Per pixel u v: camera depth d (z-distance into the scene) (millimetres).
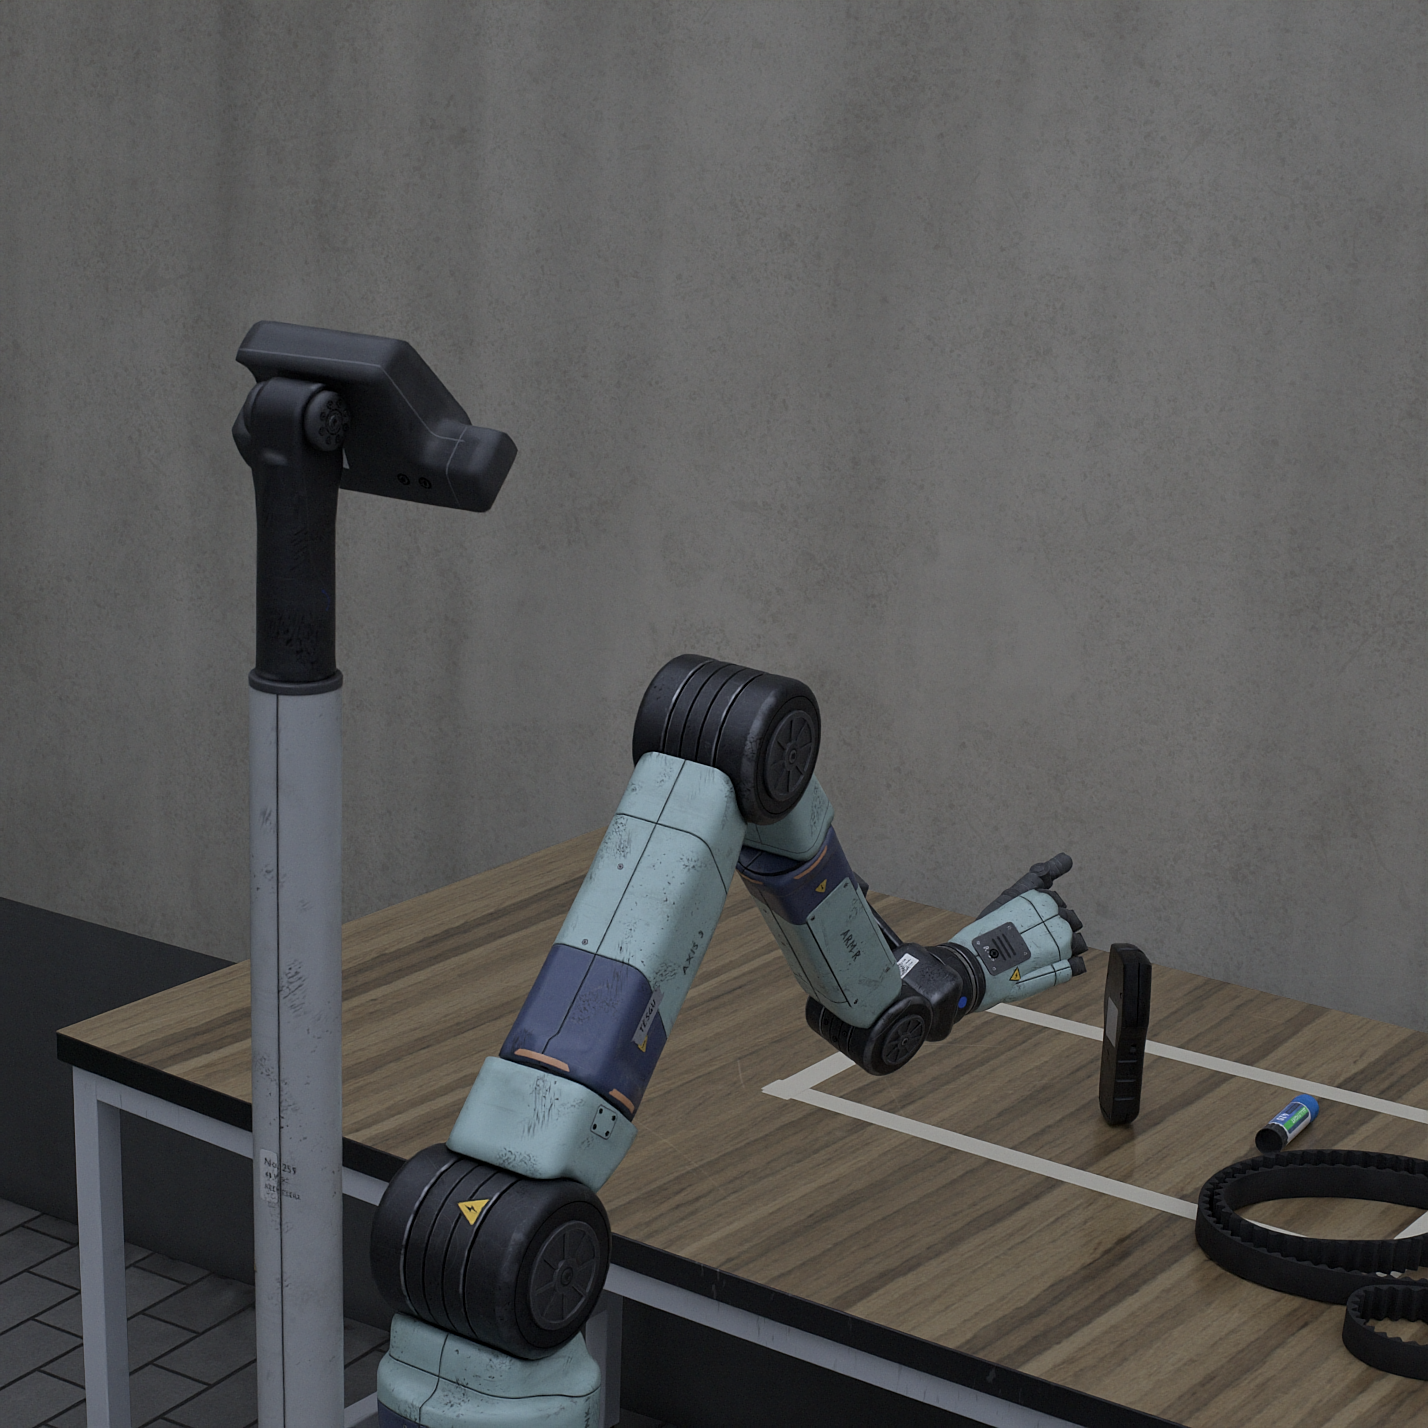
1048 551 3288
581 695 3630
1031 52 3179
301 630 1732
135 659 3972
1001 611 3331
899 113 3270
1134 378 3198
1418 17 2964
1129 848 3311
